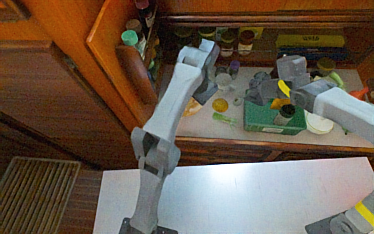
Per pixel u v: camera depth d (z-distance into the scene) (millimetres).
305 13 740
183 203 693
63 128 900
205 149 888
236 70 1009
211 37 983
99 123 802
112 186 739
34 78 555
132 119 771
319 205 661
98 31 443
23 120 858
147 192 477
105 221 683
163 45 820
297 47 1018
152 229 538
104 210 701
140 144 404
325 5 727
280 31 1104
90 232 1502
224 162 1069
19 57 488
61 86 584
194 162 1124
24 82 580
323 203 663
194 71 436
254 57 1025
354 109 397
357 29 969
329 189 682
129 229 532
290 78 520
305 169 719
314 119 773
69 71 500
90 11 460
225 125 865
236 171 733
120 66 559
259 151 855
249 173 726
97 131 900
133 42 541
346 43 1027
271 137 824
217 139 795
